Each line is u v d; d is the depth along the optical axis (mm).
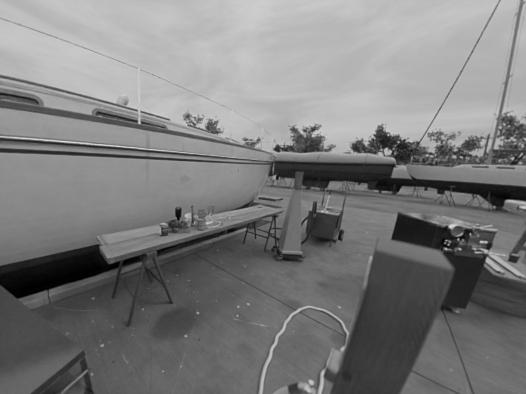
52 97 1691
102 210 1667
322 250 2981
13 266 1354
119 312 1483
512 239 3889
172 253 2437
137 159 1781
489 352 1125
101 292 1708
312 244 3230
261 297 1775
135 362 1089
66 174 1385
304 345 1262
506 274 1430
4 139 1078
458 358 1107
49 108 1226
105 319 1398
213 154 2601
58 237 1488
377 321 304
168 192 2162
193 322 1435
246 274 2177
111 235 1523
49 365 649
